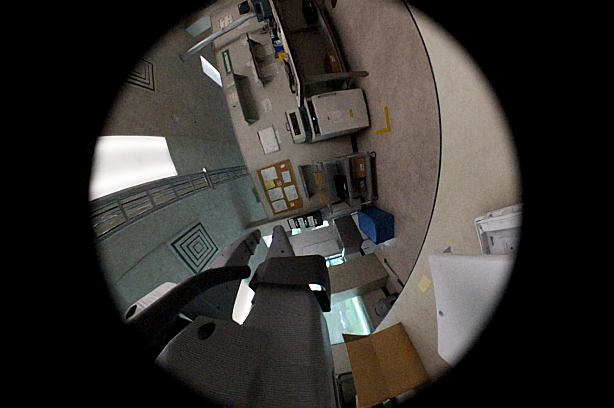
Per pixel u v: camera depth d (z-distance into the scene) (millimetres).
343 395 506
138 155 515
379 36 469
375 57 663
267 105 1514
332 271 2143
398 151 981
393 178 1187
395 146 999
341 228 2275
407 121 735
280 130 1686
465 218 83
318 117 1185
